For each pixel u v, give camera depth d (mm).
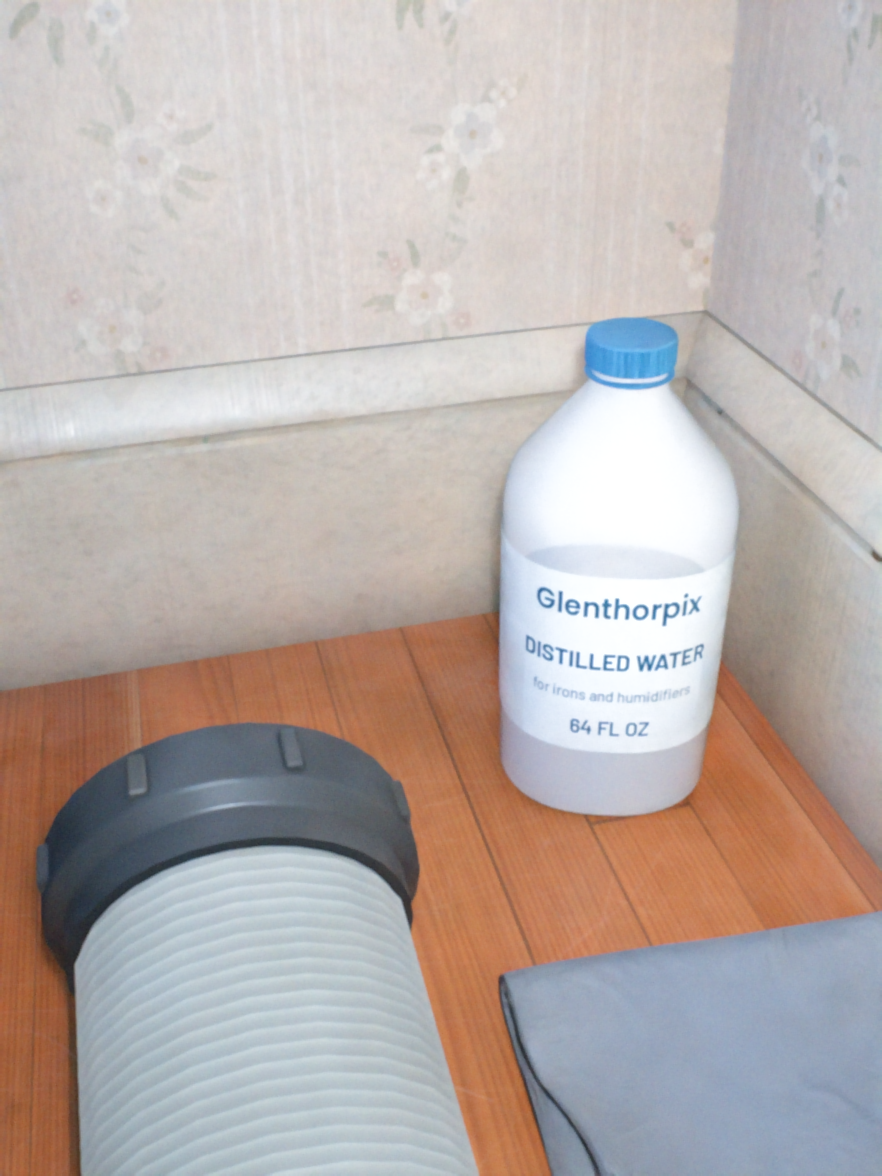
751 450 659
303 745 455
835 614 595
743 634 702
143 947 403
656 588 537
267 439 679
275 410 670
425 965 544
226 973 383
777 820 619
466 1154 372
